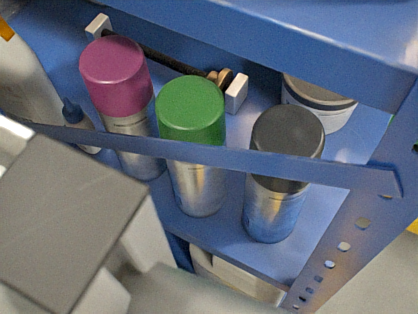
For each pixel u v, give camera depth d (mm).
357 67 179
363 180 232
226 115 614
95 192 118
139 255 134
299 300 506
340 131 597
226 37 203
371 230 279
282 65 200
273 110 375
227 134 599
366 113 610
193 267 894
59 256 110
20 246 112
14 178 121
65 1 733
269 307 124
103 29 652
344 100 519
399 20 179
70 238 112
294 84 534
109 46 415
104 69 402
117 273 160
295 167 256
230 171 572
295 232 530
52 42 689
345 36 176
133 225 119
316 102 519
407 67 168
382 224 265
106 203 117
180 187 477
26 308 128
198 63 661
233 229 534
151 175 560
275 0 186
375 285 1003
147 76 426
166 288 140
